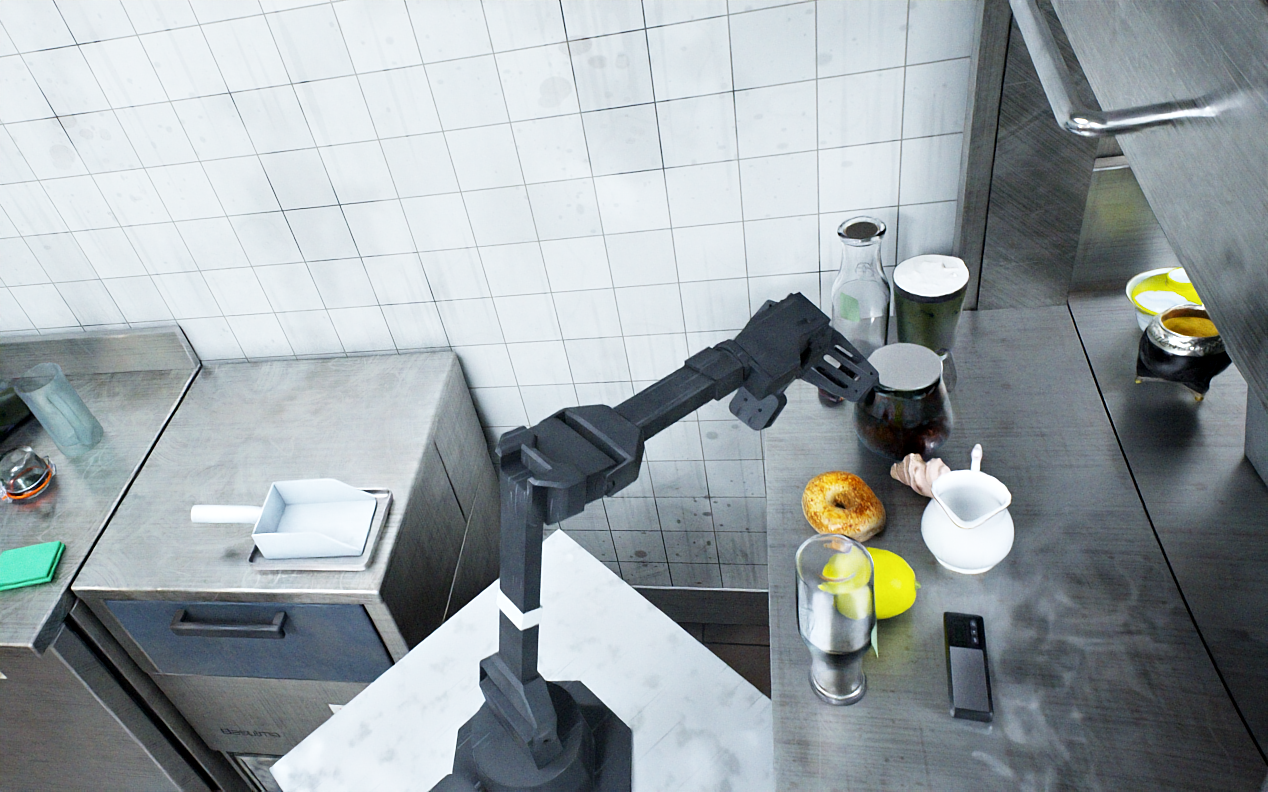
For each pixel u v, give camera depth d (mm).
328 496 1448
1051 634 1007
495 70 1316
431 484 1530
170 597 1435
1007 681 982
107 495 1610
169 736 1724
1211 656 966
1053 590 1040
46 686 1544
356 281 1621
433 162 1433
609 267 1499
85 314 1808
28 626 1436
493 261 1535
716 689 1135
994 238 1284
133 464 1653
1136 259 1298
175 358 1809
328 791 1160
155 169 1546
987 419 1222
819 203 1358
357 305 1658
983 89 1163
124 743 1640
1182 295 1197
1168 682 953
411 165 1445
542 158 1393
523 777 1027
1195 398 1172
